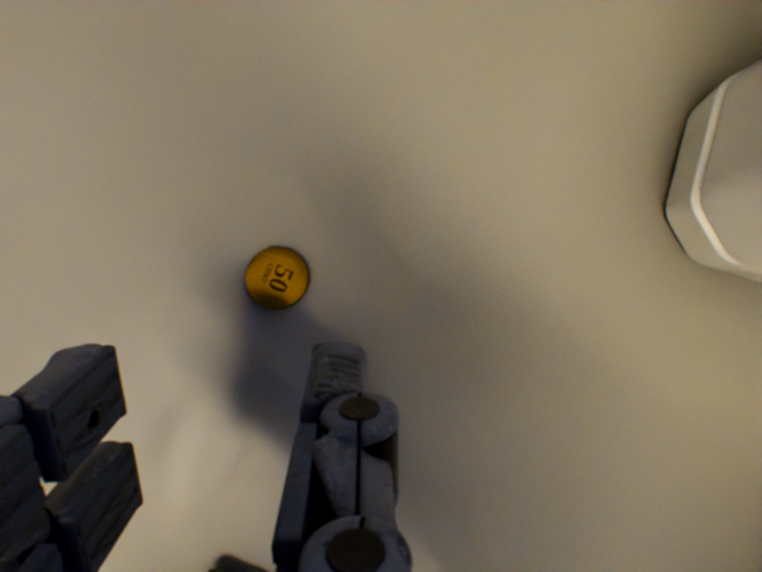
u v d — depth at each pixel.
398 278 0.214
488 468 0.210
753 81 0.177
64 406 0.112
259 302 0.209
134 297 0.210
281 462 0.208
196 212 0.213
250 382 0.209
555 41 0.221
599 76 0.221
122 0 0.217
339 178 0.215
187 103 0.215
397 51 0.219
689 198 0.193
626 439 0.213
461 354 0.213
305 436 0.096
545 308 0.215
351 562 0.068
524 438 0.211
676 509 0.212
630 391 0.214
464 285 0.214
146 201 0.212
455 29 0.220
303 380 0.210
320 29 0.219
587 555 0.209
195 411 0.208
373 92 0.218
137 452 0.206
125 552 0.204
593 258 0.217
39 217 0.211
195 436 0.208
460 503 0.209
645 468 0.212
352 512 0.080
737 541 0.212
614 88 0.221
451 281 0.214
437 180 0.216
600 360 0.214
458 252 0.215
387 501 0.089
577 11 0.222
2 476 0.094
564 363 0.214
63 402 0.112
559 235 0.217
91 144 0.213
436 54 0.219
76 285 0.209
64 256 0.210
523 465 0.211
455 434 0.211
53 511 0.117
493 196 0.217
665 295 0.217
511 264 0.215
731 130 0.181
